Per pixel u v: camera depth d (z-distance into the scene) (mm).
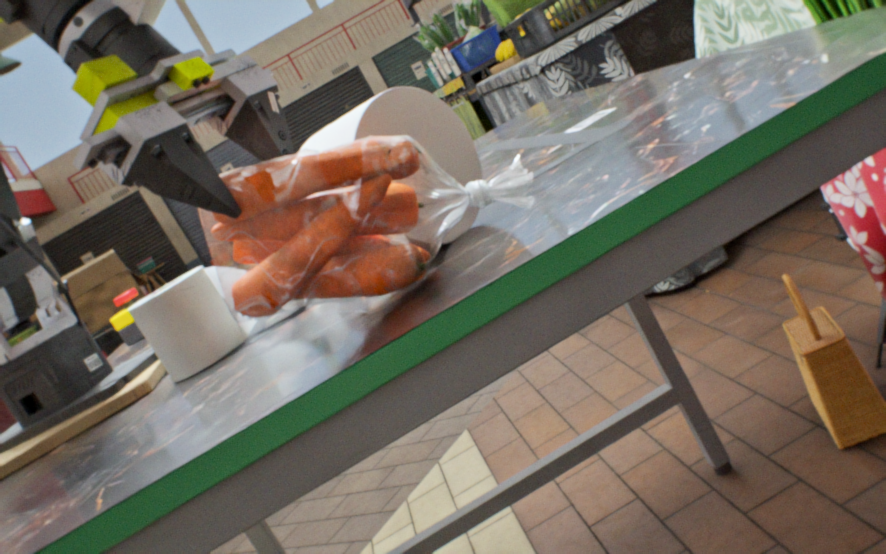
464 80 4794
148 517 493
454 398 522
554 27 2858
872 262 1342
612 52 2650
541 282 510
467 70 4805
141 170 526
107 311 5406
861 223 1320
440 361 517
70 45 552
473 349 519
